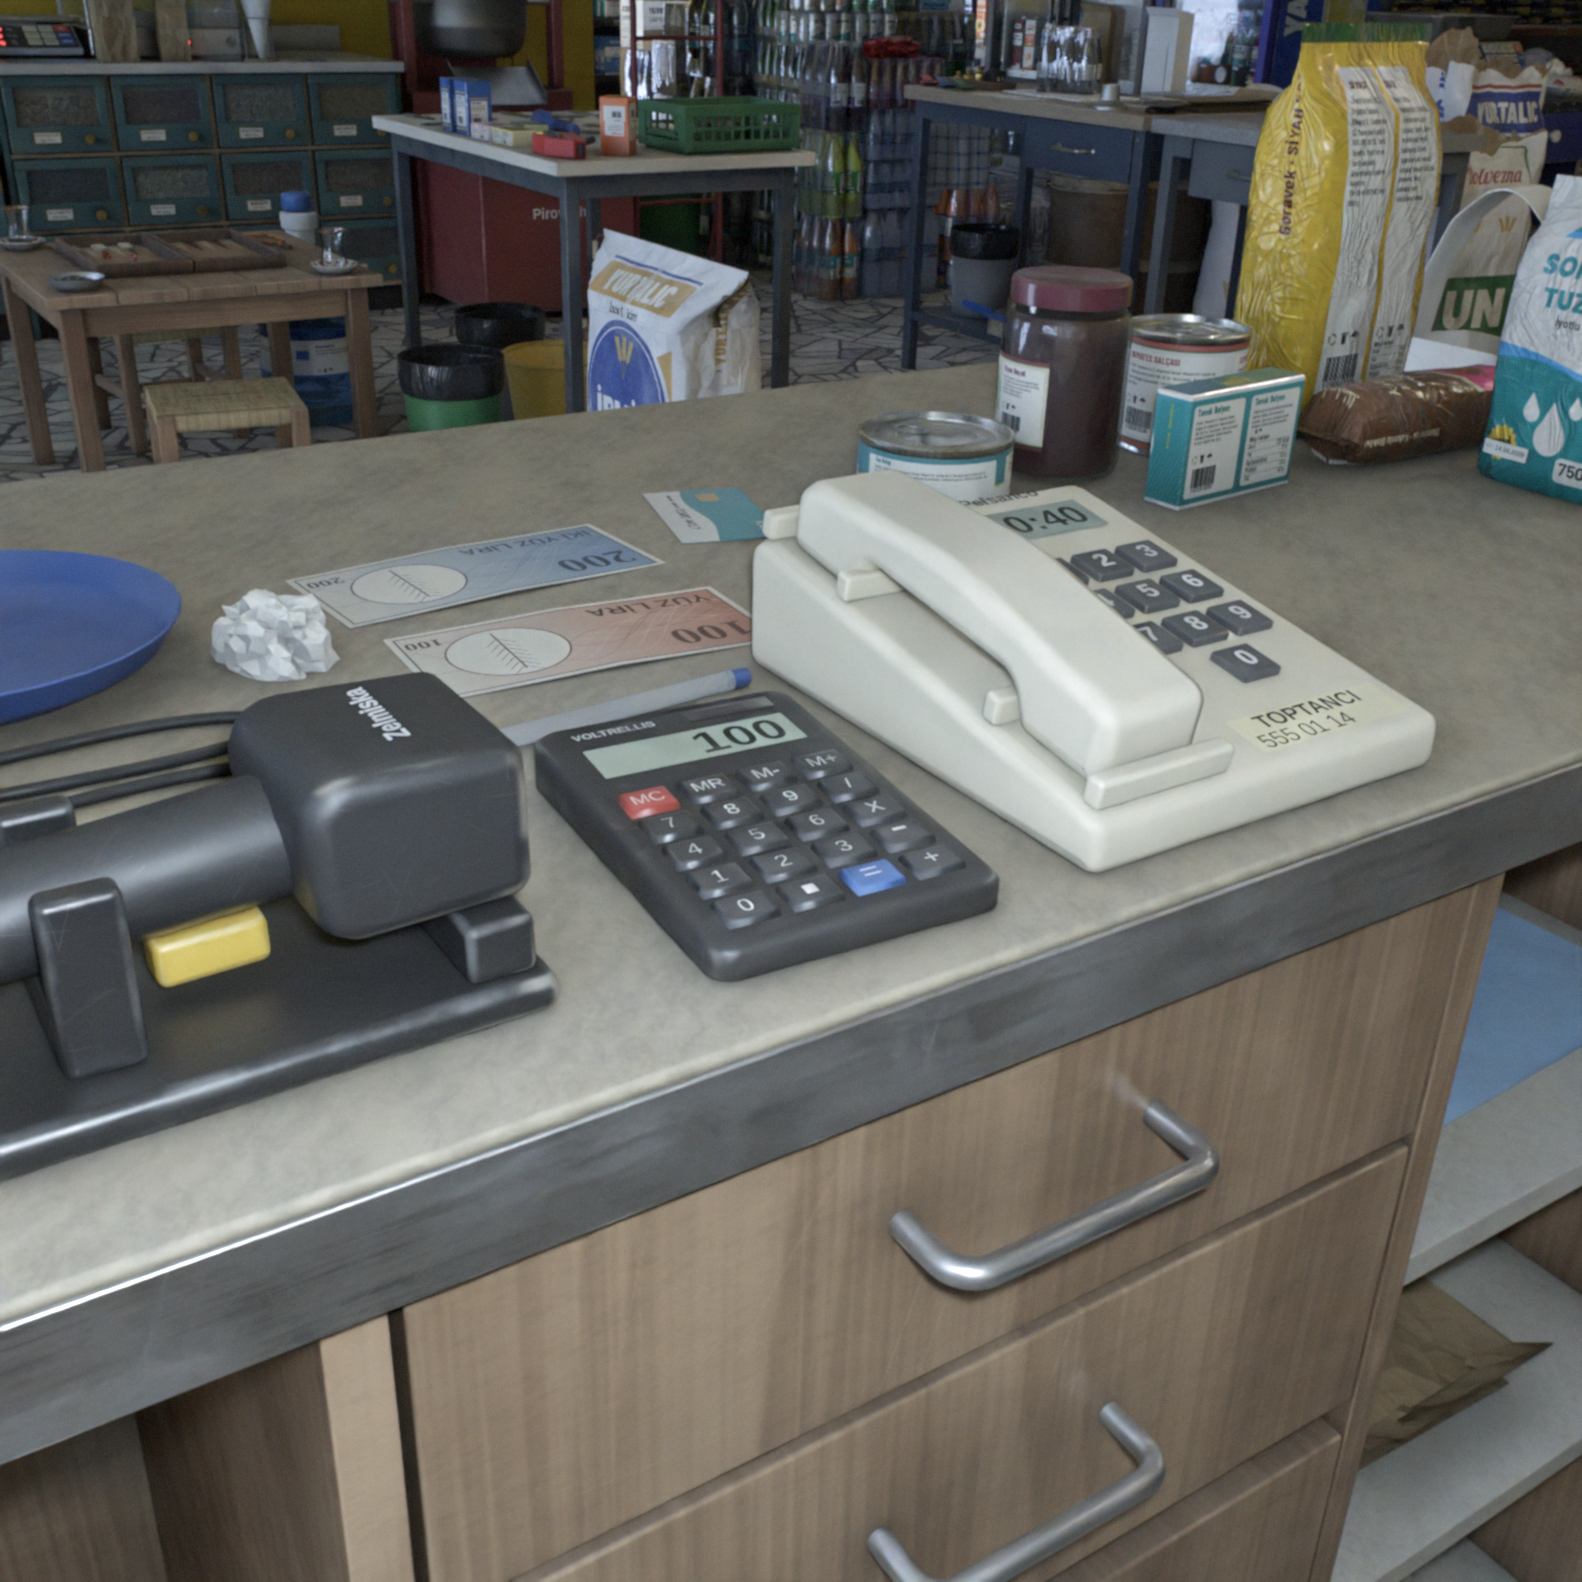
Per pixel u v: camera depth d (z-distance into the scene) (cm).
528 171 363.7
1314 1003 62.0
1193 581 66.8
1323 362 102.4
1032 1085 54.5
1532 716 66.5
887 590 63.3
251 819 42.6
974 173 520.0
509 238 553.0
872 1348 55.2
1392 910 59.9
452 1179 40.8
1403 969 64.6
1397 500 93.0
